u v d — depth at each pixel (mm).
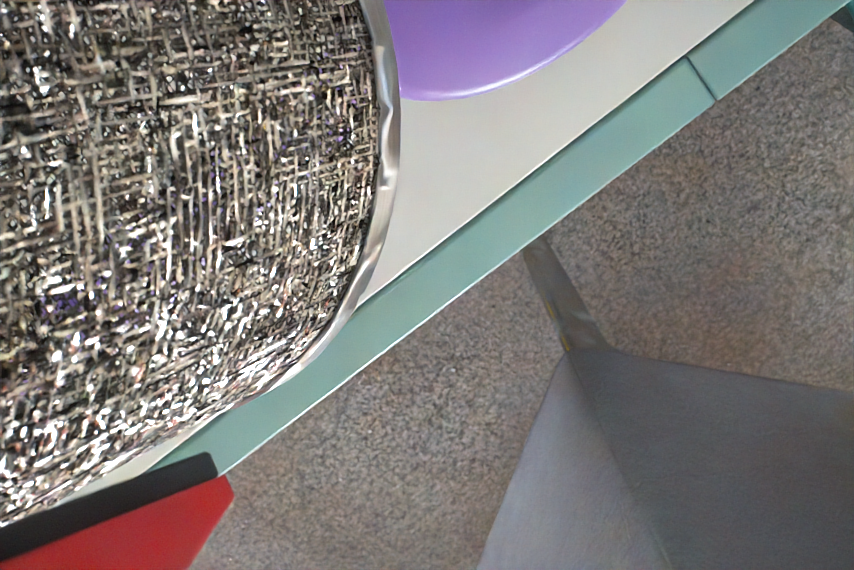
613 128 312
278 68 85
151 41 73
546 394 1008
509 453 1437
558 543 912
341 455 1401
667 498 809
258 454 1382
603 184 321
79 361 71
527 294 1316
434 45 256
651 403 930
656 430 892
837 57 1213
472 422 1403
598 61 299
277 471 1400
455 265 328
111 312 72
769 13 301
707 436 906
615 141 314
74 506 60
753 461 891
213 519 69
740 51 306
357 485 1430
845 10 1186
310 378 342
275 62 85
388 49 98
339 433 1383
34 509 82
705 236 1308
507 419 1408
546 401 1002
